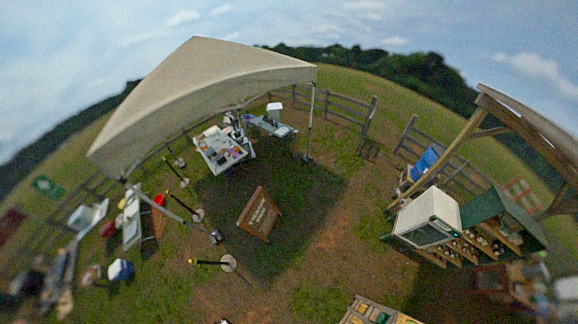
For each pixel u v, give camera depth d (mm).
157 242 1424
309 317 956
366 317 644
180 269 1223
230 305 1010
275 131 2758
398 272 1244
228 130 3391
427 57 18967
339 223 2060
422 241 1125
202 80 799
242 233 1908
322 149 3475
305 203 2369
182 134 3612
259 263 1567
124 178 461
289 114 4998
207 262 1012
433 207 889
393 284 1121
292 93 4959
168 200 2155
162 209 818
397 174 2822
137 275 813
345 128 4315
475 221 494
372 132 4240
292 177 2807
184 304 821
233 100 1004
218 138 2591
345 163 3111
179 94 636
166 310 632
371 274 1336
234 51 1167
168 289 895
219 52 1077
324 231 1971
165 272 1089
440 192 994
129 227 1126
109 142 308
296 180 2751
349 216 2142
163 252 1332
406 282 1075
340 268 1492
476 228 564
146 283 795
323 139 3805
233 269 1428
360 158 3247
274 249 1752
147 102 519
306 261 1614
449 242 835
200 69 873
